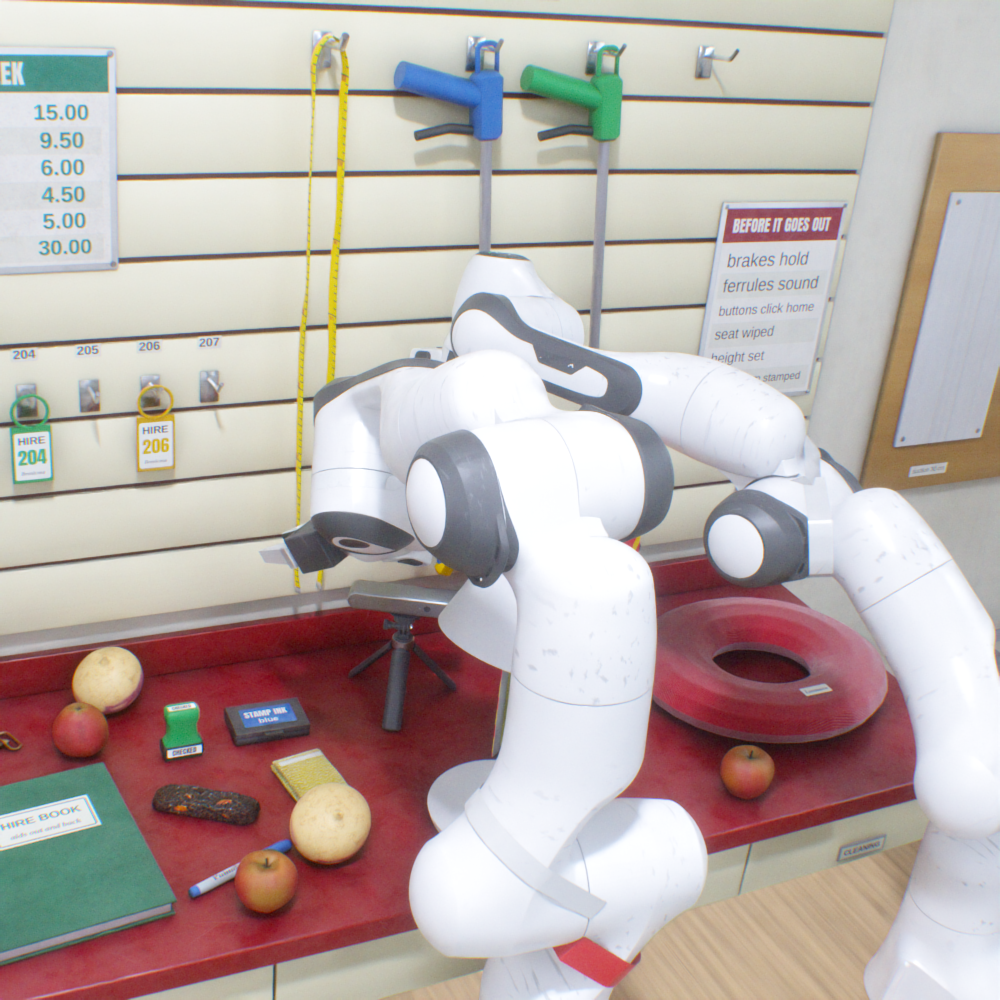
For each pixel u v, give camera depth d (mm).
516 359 1122
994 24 2029
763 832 1732
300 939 1470
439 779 1715
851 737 1912
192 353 1699
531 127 1759
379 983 1583
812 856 1835
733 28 1831
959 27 2004
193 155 1591
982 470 2432
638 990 1460
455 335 1575
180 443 1746
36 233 1549
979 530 2530
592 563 993
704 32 1804
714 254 1970
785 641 2049
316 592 1962
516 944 1065
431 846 1084
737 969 1501
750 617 2064
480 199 1735
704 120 1864
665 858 1102
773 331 2074
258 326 1721
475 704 1903
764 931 1559
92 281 1606
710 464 1484
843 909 1604
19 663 1791
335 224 1666
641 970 1487
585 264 1885
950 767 1260
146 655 1869
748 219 1963
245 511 1829
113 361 1660
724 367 1480
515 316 1548
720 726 1845
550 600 995
